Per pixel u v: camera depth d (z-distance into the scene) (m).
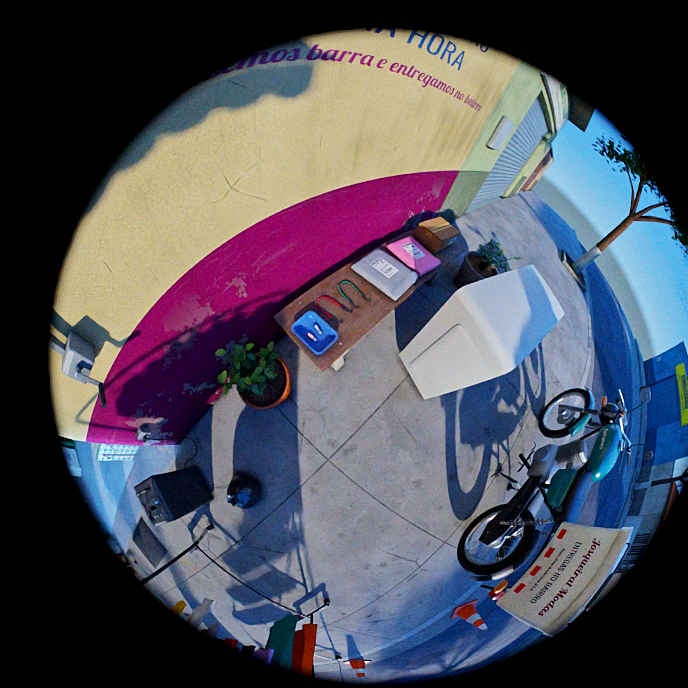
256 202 0.482
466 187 1.554
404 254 1.227
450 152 0.886
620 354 3.074
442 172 1.082
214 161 0.234
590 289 3.410
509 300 0.770
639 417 2.915
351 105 0.311
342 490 1.159
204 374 0.879
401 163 0.781
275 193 0.509
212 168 0.249
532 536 0.658
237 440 1.107
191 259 0.431
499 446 1.470
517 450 1.490
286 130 0.299
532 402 1.685
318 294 1.067
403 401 1.437
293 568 0.843
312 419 1.274
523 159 2.023
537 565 0.356
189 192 0.251
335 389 1.369
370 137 0.514
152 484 0.435
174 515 0.437
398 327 1.615
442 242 1.273
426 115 0.484
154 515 0.350
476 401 1.554
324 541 0.995
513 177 2.653
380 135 0.526
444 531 1.158
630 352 3.756
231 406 1.168
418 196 1.205
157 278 0.345
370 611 0.747
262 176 0.408
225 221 0.443
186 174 0.195
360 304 1.097
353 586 0.864
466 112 0.510
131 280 0.246
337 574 0.895
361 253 1.362
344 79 0.175
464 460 1.379
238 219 0.481
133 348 0.363
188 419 0.937
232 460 1.051
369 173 0.729
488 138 0.874
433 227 1.271
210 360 0.863
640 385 3.653
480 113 0.532
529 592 0.234
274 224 0.629
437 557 1.062
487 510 1.169
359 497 1.163
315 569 0.880
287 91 0.148
